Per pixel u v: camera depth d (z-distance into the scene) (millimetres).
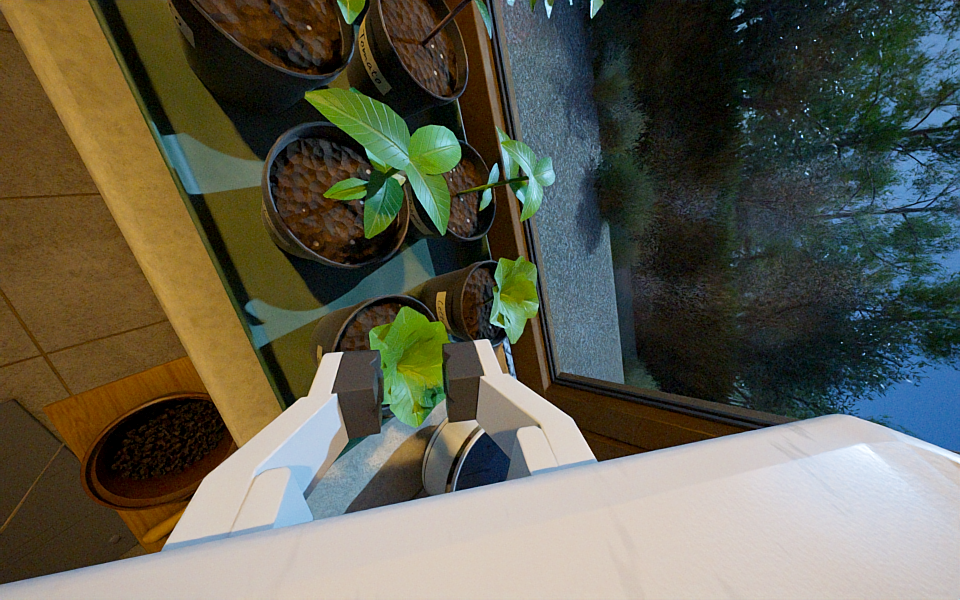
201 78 146
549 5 155
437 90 194
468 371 75
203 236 127
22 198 603
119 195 132
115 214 133
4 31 586
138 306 721
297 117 181
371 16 159
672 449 50
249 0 120
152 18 136
